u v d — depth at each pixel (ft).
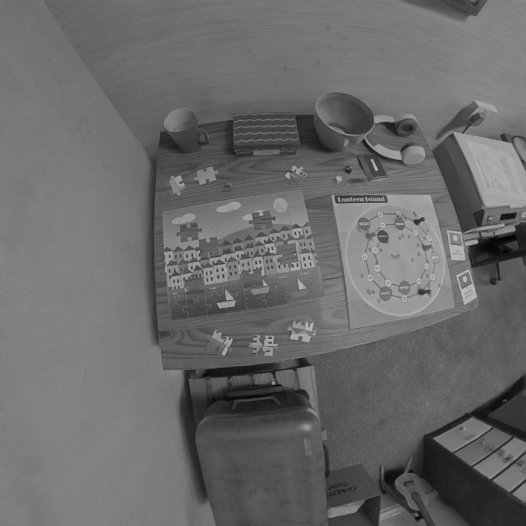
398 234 1.660
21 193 0.733
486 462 1.797
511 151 1.762
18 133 0.676
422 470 2.950
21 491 0.355
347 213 1.694
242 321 1.512
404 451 3.105
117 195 1.658
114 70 1.220
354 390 3.465
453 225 1.698
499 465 1.600
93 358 1.114
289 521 1.309
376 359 3.592
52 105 0.871
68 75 0.949
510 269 3.981
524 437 1.798
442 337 3.653
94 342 1.161
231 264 1.590
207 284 1.556
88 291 1.199
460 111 1.868
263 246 1.622
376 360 3.588
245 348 1.469
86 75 1.126
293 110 1.989
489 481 1.456
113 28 0.916
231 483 1.433
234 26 1.109
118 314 1.494
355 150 1.851
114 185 1.614
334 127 1.845
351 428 3.286
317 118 1.547
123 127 1.741
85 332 1.100
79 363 0.985
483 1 0.645
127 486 0.956
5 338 0.575
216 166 1.791
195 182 1.755
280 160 1.808
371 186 1.765
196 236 1.650
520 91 1.338
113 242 1.559
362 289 1.558
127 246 1.771
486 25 0.832
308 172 1.784
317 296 1.542
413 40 1.155
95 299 1.257
